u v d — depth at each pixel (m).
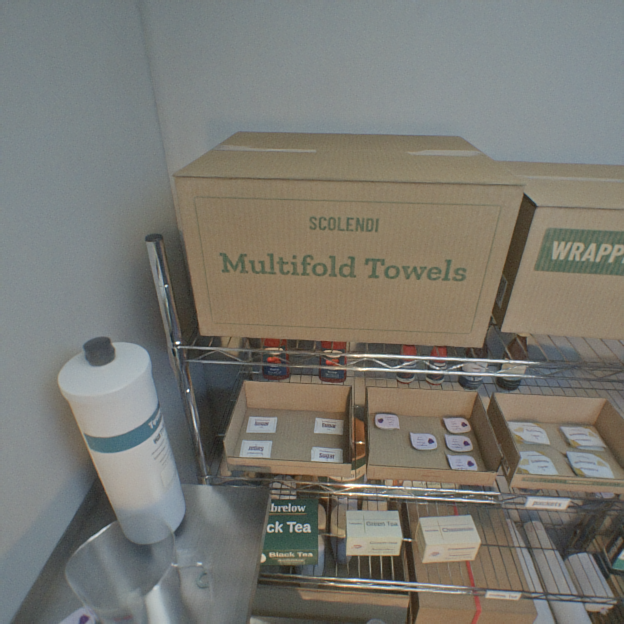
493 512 1.335
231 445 0.849
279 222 0.574
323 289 0.625
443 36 0.812
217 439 1.465
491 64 0.832
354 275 0.609
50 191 0.590
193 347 0.661
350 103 0.884
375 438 0.911
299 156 0.653
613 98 0.851
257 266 0.612
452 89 0.859
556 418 0.948
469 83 0.852
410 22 0.804
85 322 0.684
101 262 0.723
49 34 0.574
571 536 1.575
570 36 0.801
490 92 0.858
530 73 0.836
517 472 0.841
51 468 0.616
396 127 0.903
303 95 0.881
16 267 0.534
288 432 0.923
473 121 0.888
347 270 0.606
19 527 0.558
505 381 1.035
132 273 0.832
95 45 0.679
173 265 1.035
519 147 0.910
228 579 0.630
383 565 1.418
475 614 1.107
